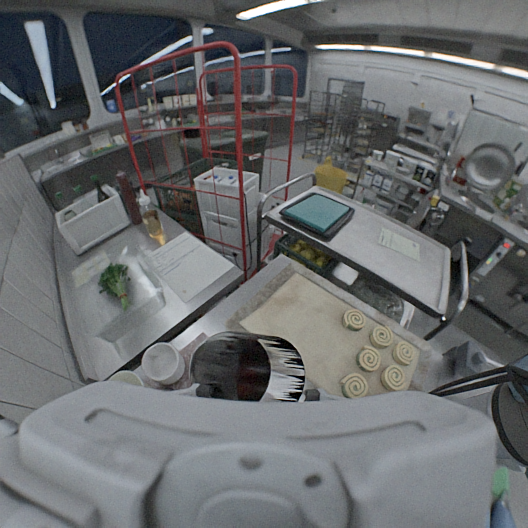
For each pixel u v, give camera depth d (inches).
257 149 86.76
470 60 76.04
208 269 26.27
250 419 3.05
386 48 111.72
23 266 14.66
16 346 8.44
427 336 23.58
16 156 23.73
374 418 2.74
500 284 43.40
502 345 44.82
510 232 35.58
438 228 54.43
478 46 64.29
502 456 2.95
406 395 3.37
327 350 18.59
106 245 29.93
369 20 85.15
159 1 61.89
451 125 59.51
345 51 146.63
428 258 29.37
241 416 3.14
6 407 5.22
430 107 131.93
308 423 2.87
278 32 125.58
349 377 15.75
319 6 79.53
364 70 150.76
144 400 3.23
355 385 15.30
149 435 2.25
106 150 86.81
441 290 24.36
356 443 2.22
